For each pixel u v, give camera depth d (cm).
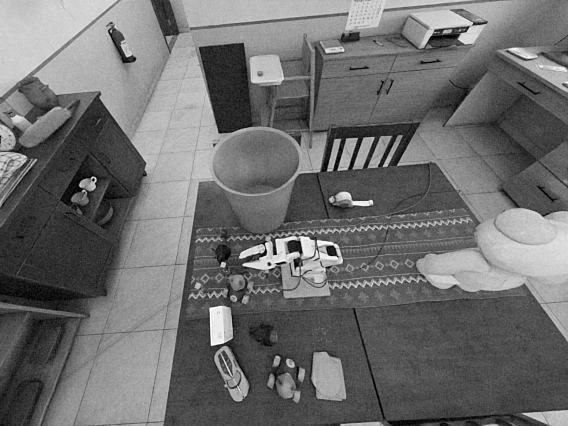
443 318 67.4
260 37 181.8
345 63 170.5
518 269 47.3
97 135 144.9
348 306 70.7
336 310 70.5
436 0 168.0
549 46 166.4
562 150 136.8
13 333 102.0
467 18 156.5
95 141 143.1
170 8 402.1
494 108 210.1
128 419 111.3
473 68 213.8
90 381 121.3
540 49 164.5
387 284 73.9
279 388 54.5
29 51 141.6
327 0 164.3
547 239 42.6
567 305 128.3
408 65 174.5
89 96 143.7
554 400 55.6
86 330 136.4
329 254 59.7
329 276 76.7
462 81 224.4
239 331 68.8
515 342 62.9
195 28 174.1
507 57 161.3
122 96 236.5
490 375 59.1
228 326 63.5
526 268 45.8
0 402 111.8
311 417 56.5
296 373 59.4
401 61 171.6
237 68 195.7
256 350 65.6
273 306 72.1
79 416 113.2
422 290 72.1
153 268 157.1
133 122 253.2
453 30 155.2
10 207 91.9
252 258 80.7
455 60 173.3
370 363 62.2
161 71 340.9
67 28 172.4
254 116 245.1
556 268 43.8
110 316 140.2
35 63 144.9
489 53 202.9
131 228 177.9
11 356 118.2
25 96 126.4
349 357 63.3
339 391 58.6
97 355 128.3
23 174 102.4
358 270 77.2
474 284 59.5
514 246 45.6
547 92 141.7
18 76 133.8
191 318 71.5
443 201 91.7
